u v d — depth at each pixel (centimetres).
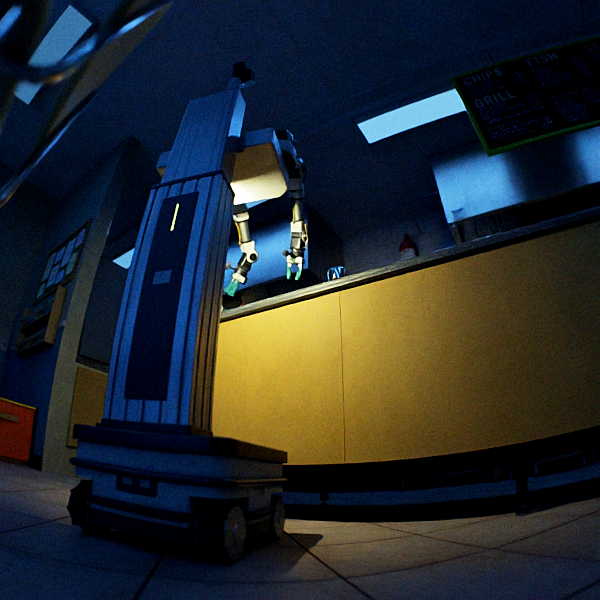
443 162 335.5
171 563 52.0
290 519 125.2
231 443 63.1
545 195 266.6
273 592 41.8
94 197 310.1
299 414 128.6
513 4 201.6
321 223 437.2
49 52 223.6
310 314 143.1
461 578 41.5
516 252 108.5
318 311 141.7
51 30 206.0
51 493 107.1
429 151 342.7
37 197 377.6
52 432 207.1
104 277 283.0
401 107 288.8
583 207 306.7
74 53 22.8
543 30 215.5
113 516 59.5
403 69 273.5
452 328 111.8
